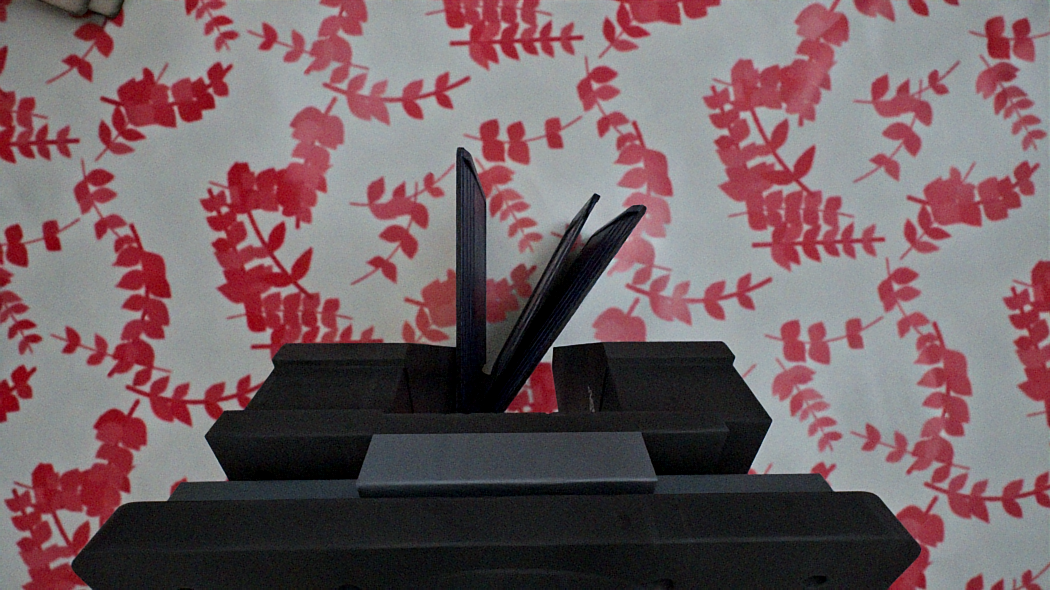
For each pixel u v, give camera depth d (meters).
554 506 0.051
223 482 0.059
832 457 0.238
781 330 0.237
